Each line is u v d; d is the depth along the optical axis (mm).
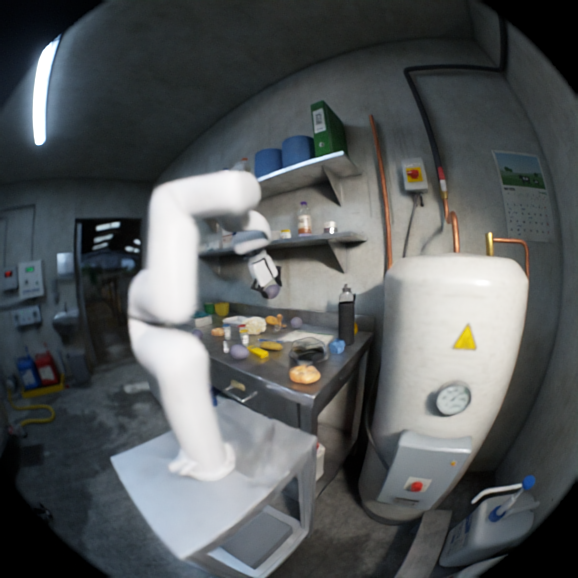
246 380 658
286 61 889
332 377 604
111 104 797
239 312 1541
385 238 908
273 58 851
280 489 311
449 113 585
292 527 505
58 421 790
